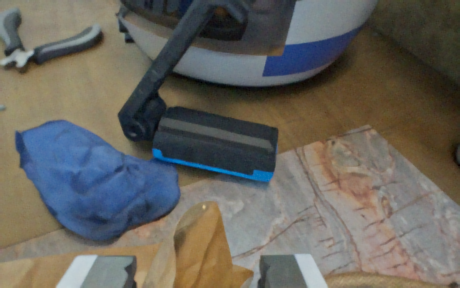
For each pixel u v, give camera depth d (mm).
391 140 382
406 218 313
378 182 338
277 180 325
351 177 338
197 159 300
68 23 463
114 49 438
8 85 371
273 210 302
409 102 433
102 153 276
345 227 299
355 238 292
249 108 393
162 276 184
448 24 469
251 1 267
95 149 280
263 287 98
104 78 398
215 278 220
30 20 456
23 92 367
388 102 429
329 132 380
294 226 293
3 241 260
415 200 328
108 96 378
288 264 92
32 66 396
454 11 458
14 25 428
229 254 224
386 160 359
